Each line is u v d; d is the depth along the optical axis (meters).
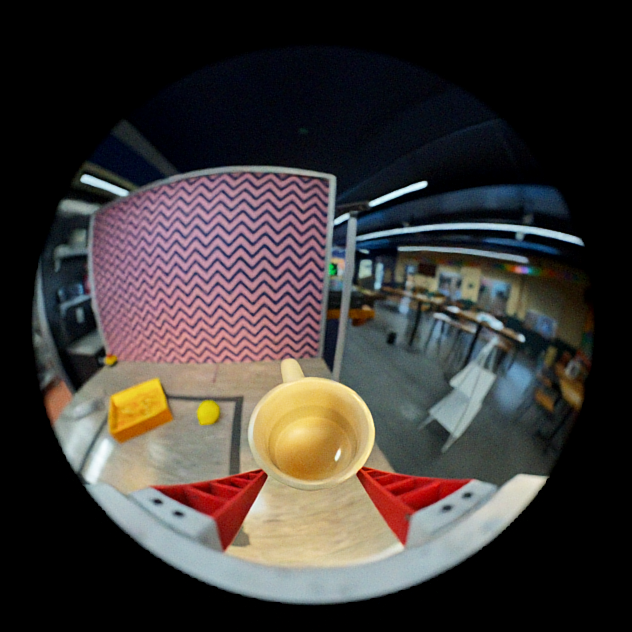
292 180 0.585
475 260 4.116
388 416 1.420
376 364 2.380
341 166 1.980
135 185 0.616
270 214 0.627
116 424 0.229
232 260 0.655
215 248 0.611
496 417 0.989
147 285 0.544
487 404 1.241
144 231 0.443
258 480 0.065
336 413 0.146
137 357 0.623
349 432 0.139
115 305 0.485
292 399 0.132
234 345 0.795
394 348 2.908
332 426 0.161
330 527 0.179
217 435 0.403
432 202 2.150
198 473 0.258
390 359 2.524
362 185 2.578
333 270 1.339
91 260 0.310
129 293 0.510
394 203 2.927
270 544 0.124
